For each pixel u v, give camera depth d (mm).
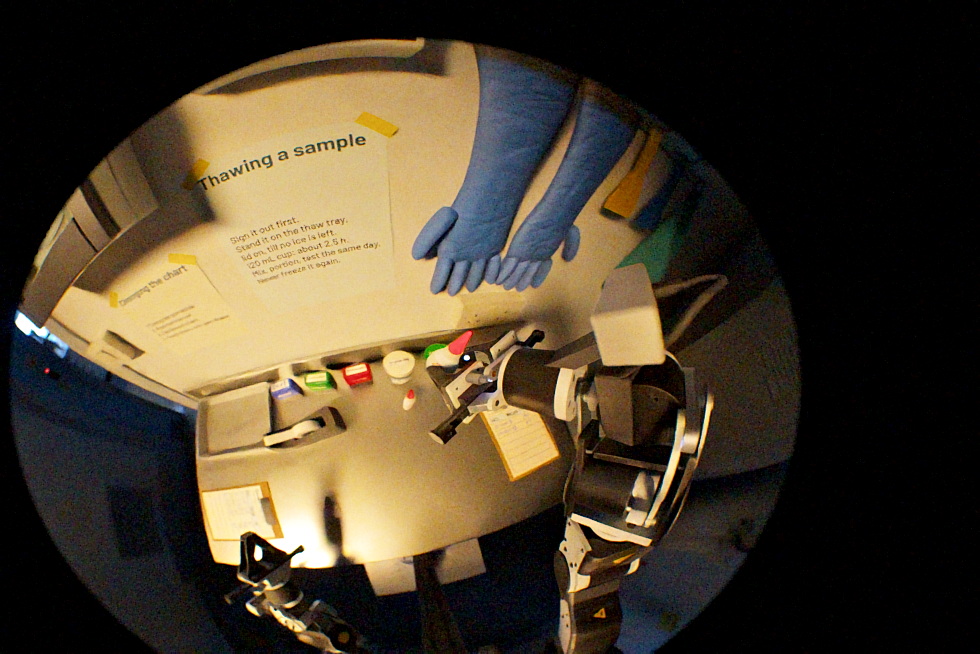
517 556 941
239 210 141
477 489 388
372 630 680
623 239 251
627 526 86
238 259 200
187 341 288
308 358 447
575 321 586
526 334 607
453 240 233
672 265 310
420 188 177
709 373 329
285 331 364
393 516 364
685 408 58
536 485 387
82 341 130
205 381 423
